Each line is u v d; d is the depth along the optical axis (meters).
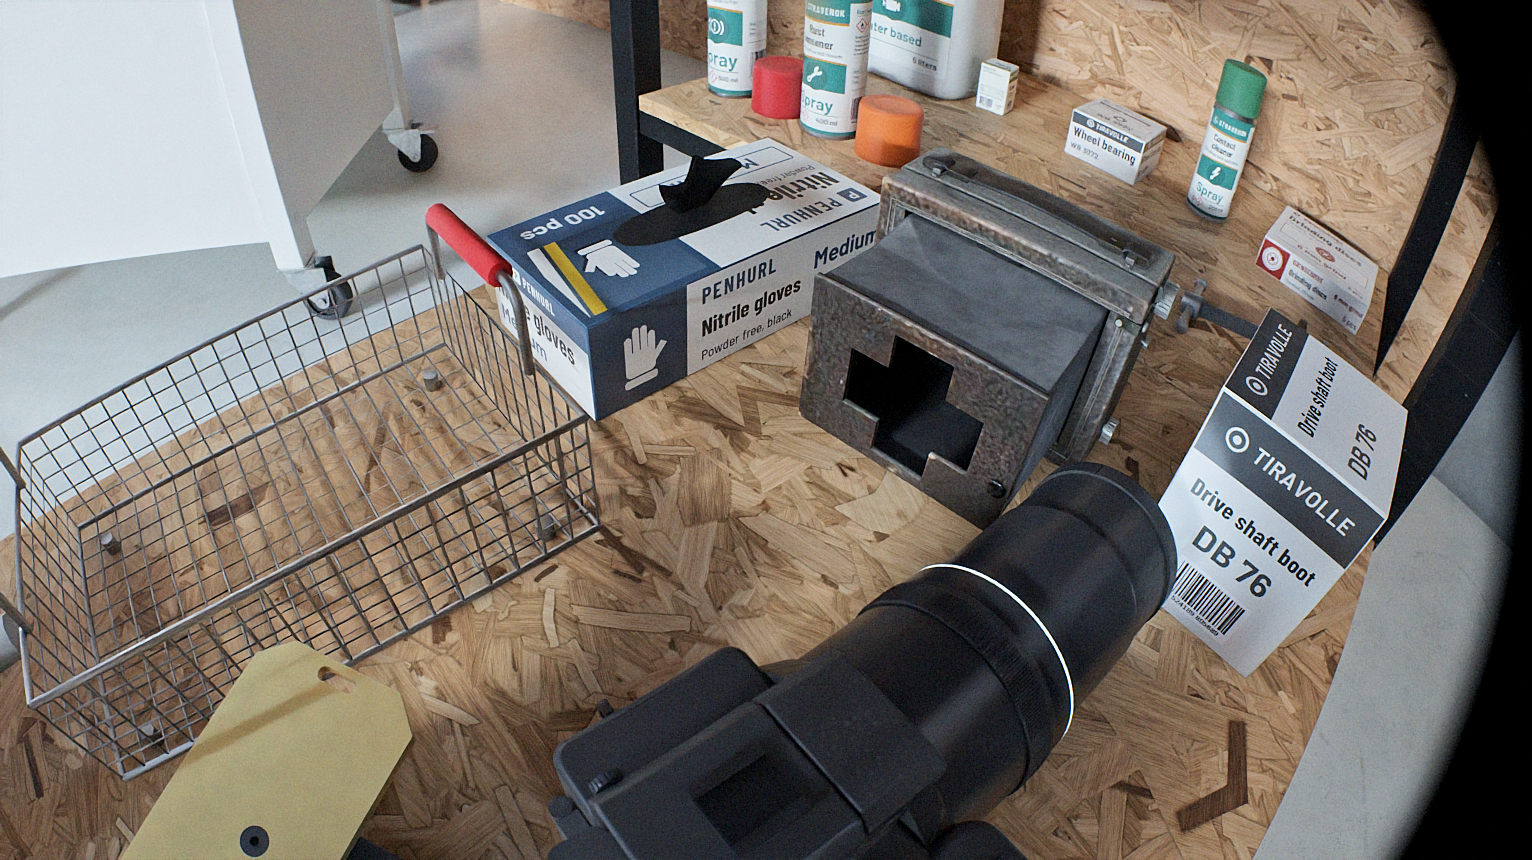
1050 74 0.900
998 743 0.214
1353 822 0.355
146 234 0.780
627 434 0.438
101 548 0.380
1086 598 0.246
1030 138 0.739
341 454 0.433
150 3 0.584
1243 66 0.526
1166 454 0.405
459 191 1.089
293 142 0.773
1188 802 0.252
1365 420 0.240
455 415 0.454
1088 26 0.812
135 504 0.390
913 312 0.339
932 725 0.212
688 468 0.417
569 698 0.322
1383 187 0.554
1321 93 0.578
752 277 0.454
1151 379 0.455
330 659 0.276
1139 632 0.322
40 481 0.691
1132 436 0.418
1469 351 0.240
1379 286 0.552
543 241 0.462
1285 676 0.286
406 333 0.514
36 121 0.662
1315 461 0.229
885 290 0.353
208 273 0.979
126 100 0.658
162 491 0.414
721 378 0.469
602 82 1.399
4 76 0.614
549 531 0.380
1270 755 0.257
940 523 0.382
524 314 0.325
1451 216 0.480
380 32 0.976
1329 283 0.498
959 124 0.757
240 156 0.715
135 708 0.307
